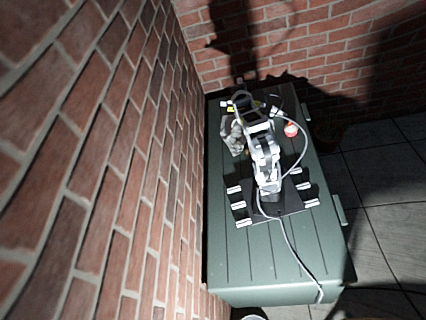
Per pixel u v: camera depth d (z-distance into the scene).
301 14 1.318
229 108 1.151
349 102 1.793
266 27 1.378
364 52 1.487
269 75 1.621
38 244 0.345
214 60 1.543
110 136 0.559
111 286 0.475
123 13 0.719
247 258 0.983
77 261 0.408
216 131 1.460
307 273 0.887
